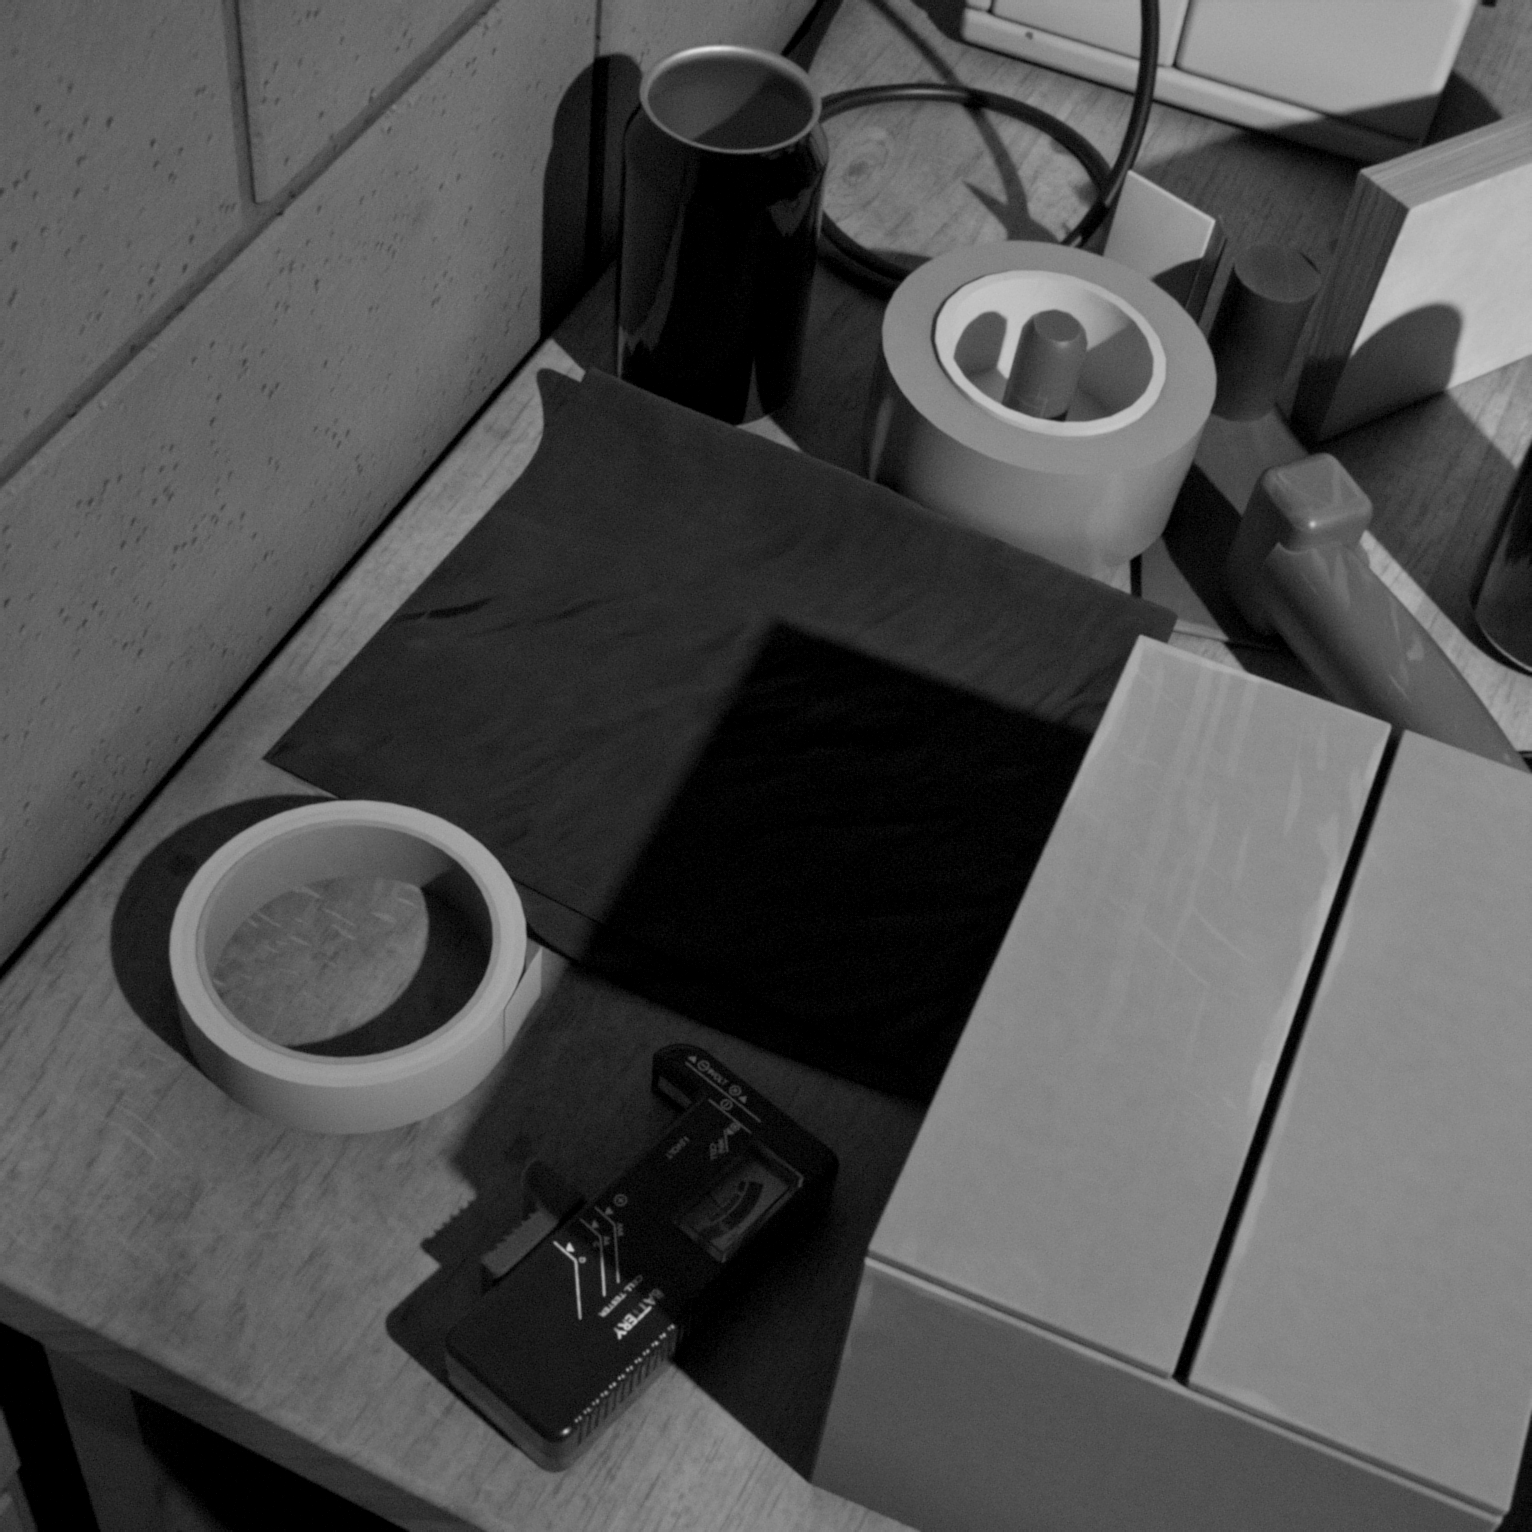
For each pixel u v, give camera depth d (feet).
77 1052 2.214
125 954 2.284
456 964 2.311
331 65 2.188
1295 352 2.978
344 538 2.611
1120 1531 1.868
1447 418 2.927
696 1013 2.293
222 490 2.314
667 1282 2.047
